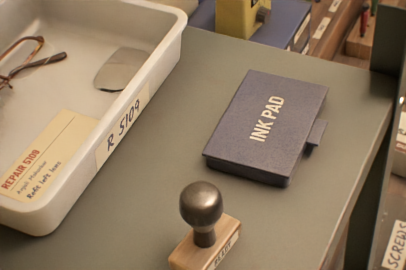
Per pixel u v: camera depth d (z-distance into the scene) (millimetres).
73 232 452
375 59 531
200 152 492
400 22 499
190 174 478
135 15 557
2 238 452
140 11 552
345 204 451
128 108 491
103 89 539
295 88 509
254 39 957
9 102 537
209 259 411
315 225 441
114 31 577
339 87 527
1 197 421
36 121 520
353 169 471
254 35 963
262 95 506
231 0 907
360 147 484
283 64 550
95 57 567
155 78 520
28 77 556
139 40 570
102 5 566
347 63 1243
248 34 944
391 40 512
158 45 512
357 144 486
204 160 486
